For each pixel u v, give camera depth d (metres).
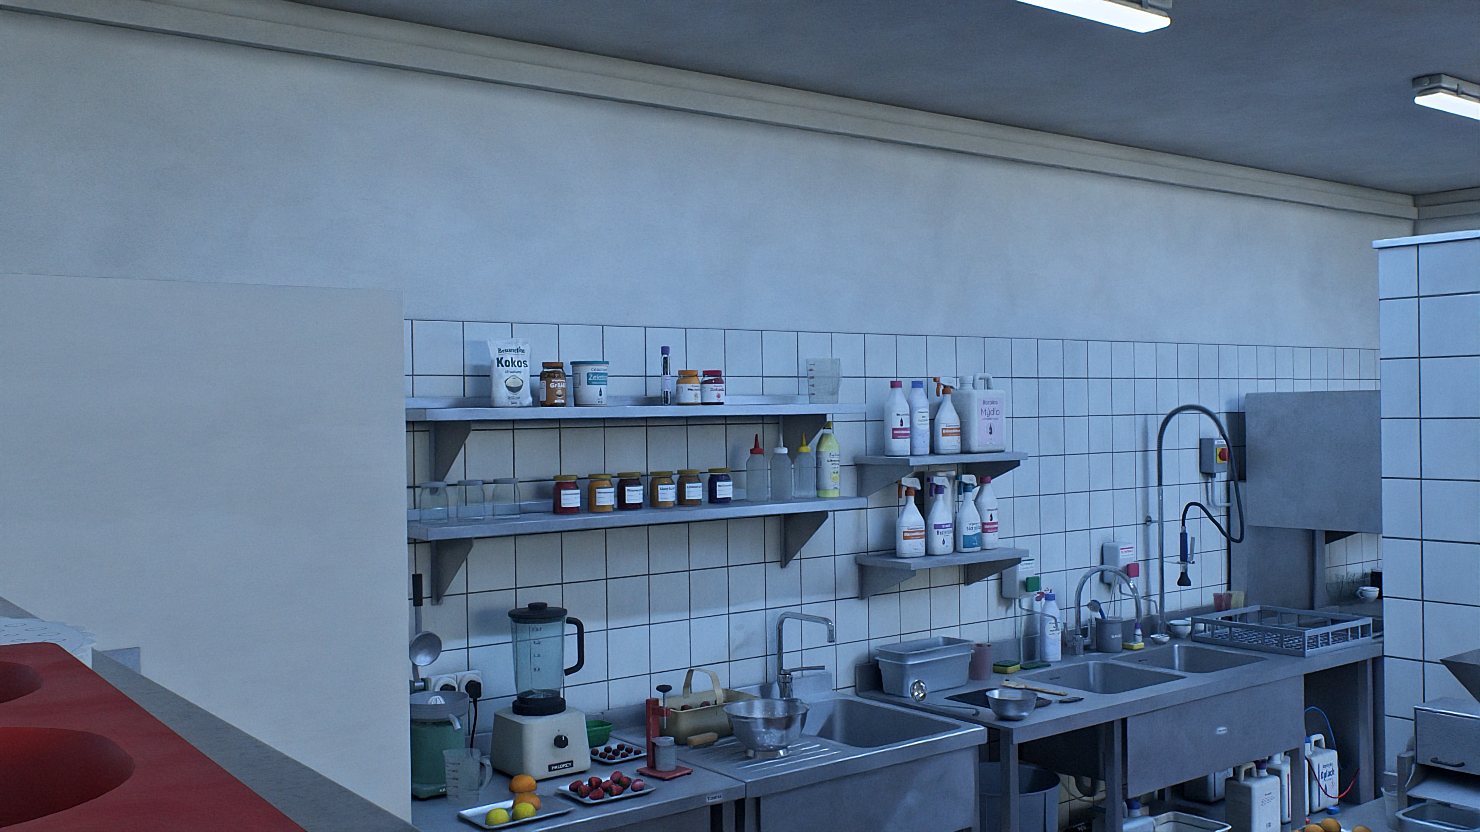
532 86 3.864
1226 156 5.842
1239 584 5.935
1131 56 4.135
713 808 3.485
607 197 4.046
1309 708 5.463
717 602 4.277
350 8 3.533
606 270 4.042
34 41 3.108
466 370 3.756
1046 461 5.249
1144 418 5.629
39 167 3.112
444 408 3.446
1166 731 4.564
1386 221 6.876
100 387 1.624
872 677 4.659
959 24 3.762
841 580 4.597
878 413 4.707
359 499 1.819
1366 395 5.467
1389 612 3.431
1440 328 3.323
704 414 3.941
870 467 4.608
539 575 3.890
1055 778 4.513
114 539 1.632
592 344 4.004
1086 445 5.397
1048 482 5.255
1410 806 3.070
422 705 3.350
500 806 3.250
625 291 4.083
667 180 4.179
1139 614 5.010
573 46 3.932
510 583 3.834
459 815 3.166
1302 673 5.061
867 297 4.687
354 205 3.569
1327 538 6.363
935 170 4.896
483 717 3.780
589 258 4.007
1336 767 5.462
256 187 3.413
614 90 4.017
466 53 3.769
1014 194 5.155
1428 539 3.354
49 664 0.347
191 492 1.687
